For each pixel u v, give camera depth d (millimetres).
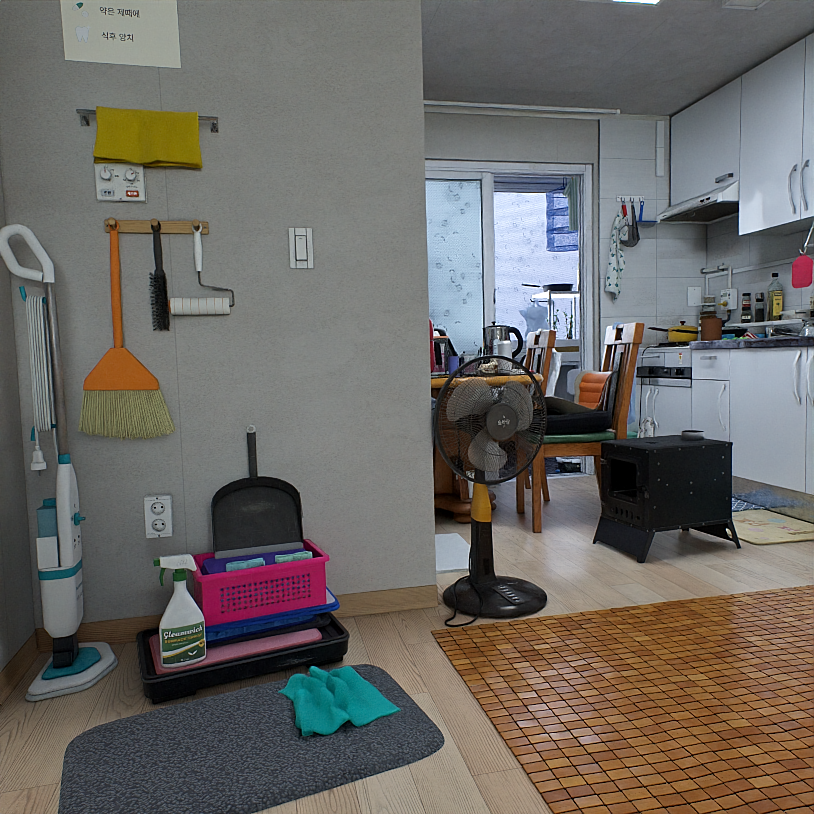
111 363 1883
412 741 1404
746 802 1210
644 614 2056
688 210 4036
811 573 2409
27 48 1840
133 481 1968
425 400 2141
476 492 2255
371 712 1510
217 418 2007
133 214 1922
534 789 1262
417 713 1512
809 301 3664
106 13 1875
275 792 1256
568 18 3028
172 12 1909
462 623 2037
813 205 3256
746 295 4048
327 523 2098
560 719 1485
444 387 2093
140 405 1906
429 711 1543
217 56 1943
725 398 3437
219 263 1980
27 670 1825
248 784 1281
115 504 1961
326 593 1965
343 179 2041
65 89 1865
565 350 5532
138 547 1983
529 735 1429
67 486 1739
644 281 4378
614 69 3587
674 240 4404
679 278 4430
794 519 3093
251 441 1992
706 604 2125
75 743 1450
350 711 1513
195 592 1881
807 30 3248
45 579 1728
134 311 1938
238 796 1248
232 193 1975
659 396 3996
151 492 1980
